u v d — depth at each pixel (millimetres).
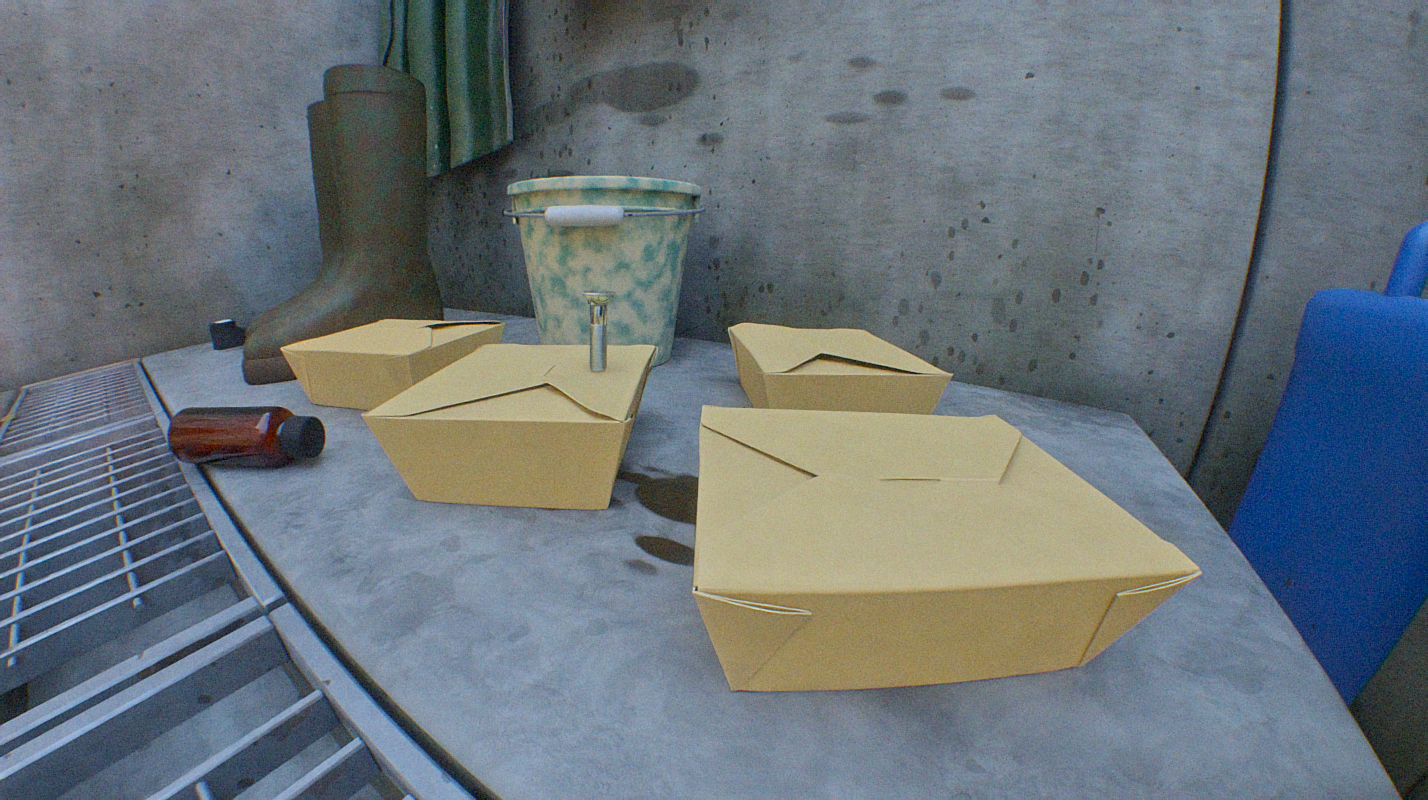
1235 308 393
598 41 668
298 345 397
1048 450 372
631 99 673
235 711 221
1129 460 354
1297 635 157
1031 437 399
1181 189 391
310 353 384
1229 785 104
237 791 114
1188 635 170
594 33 666
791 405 351
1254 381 399
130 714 115
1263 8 288
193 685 137
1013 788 121
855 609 132
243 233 738
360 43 821
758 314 682
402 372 370
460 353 434
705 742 143
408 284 599
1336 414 234
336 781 120
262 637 164
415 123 544
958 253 532
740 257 669
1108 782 117
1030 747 134
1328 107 285
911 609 133
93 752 101
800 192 601
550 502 271
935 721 148
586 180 438
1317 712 118
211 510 239
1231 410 420
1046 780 122
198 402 413
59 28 374
